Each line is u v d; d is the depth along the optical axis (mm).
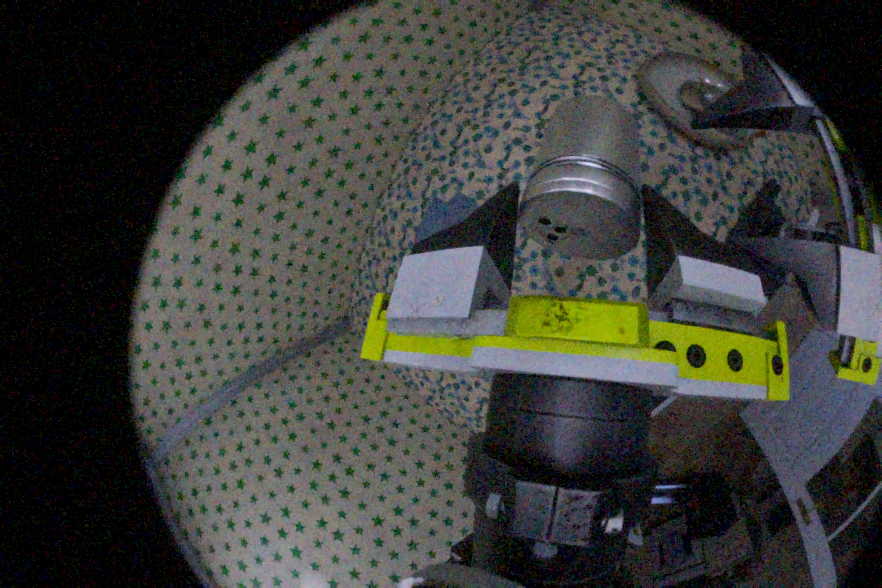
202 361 172
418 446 622
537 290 498
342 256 511
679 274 59
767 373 53
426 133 371
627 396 52
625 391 52
